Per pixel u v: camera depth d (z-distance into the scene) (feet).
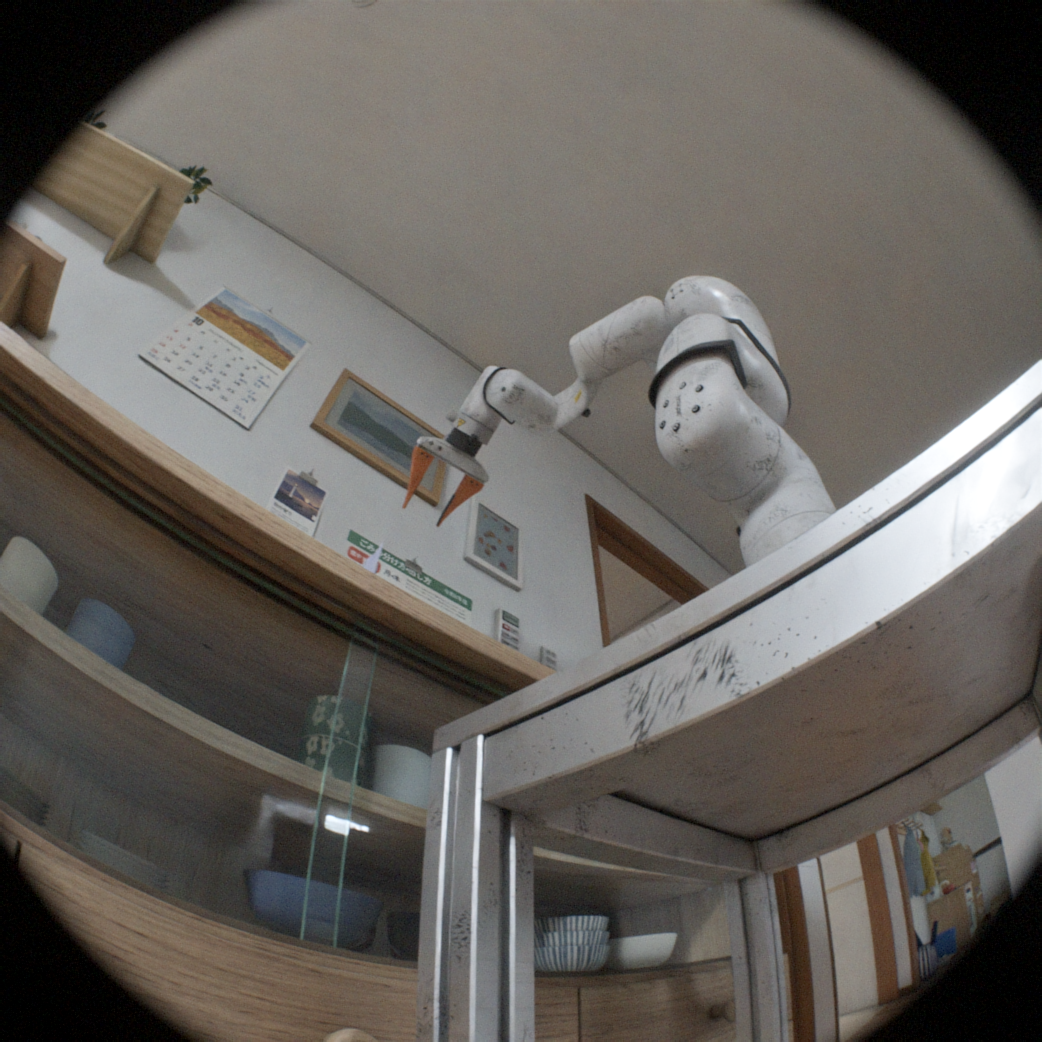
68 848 0.585
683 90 4.106
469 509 4.613
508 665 1.666
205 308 3.608
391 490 4.081
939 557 0.500
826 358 6.201
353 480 3.844
